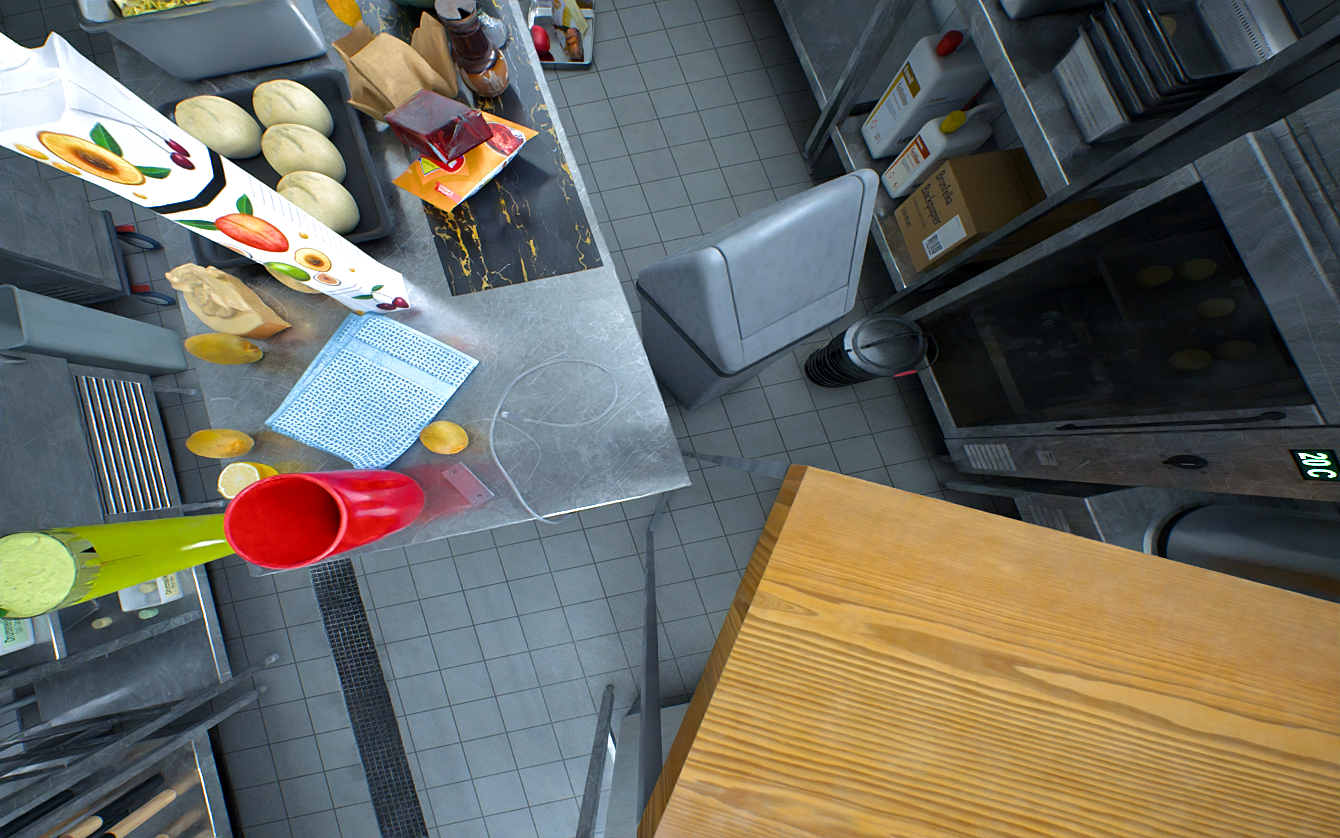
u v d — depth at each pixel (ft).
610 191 4.321
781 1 3.805
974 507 4.003
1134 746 0.794
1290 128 1.475
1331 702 0.798
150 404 3.667
